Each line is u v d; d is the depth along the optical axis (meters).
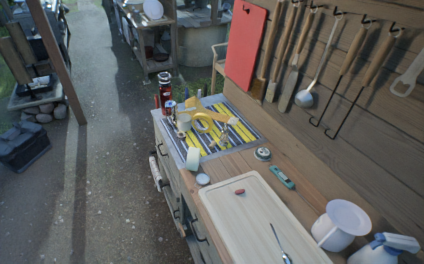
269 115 1.075
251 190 0.905
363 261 0.642
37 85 2.782
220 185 0.930
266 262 0.711
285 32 0.815
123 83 3.374
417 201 0.592
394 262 0.592
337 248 0.716
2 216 1.864
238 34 1.106
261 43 0.999
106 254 1.600
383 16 0.559
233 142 1.132
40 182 2.106
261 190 0.902
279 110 0.971
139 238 1.669
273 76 0.933
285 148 1.027
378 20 0.571
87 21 5.902
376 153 0.658
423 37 0.501
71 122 2.753
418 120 0.547
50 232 1.743
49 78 2.850
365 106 0.654
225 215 0.834
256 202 0.865
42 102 2.551
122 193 1.963
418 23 0.503
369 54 0.610
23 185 2.091
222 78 3.317
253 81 1.124
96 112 2.876
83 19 6.064
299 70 0.842
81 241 1.678
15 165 2.119
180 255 1.565
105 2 5.317
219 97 1.439
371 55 0.606
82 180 2.094
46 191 2.027
